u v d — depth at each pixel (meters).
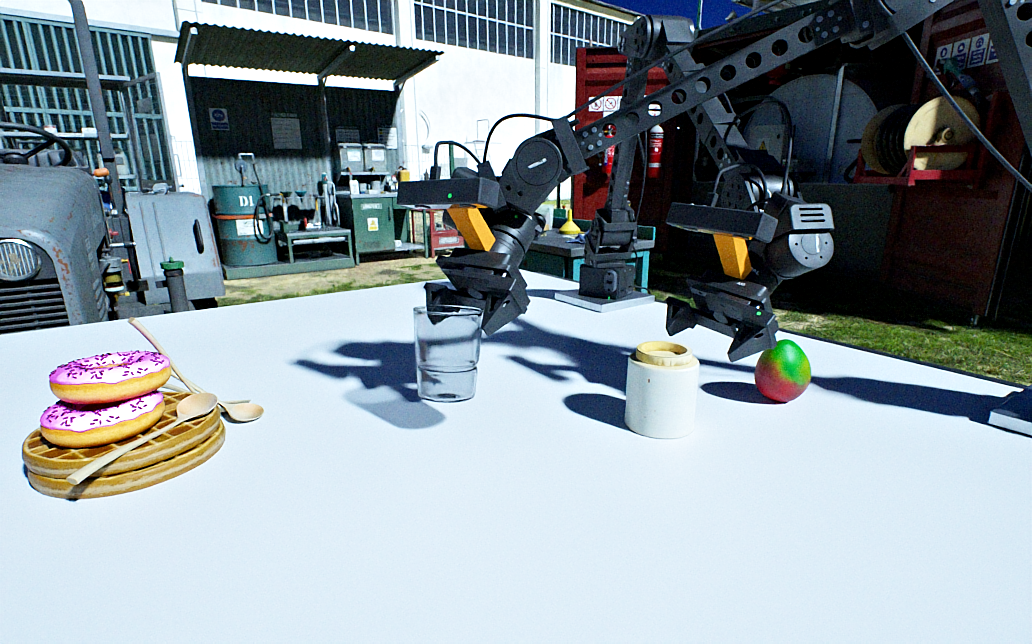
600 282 1.247
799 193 0.698
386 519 0.494
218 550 0.455
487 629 0.375
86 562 0.442
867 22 0.550
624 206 1.180
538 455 0.602
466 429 0.664
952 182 3.938
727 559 0.440
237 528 0.483
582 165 0.634
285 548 0.457
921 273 4.388
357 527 0.483
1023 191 3.517
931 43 4.246
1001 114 3.627
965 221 3.953
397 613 0.389
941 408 0.711
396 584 0.416
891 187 4.535
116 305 2.260
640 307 1.241
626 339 1.009
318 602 0.400
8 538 0.472
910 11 0.530
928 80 4.297
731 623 0.378
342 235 6.864
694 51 6.214
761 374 0.711
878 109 5.552
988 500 0.515
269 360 0.912
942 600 0.397
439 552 0.451
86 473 0.496
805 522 0.485
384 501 0.521
